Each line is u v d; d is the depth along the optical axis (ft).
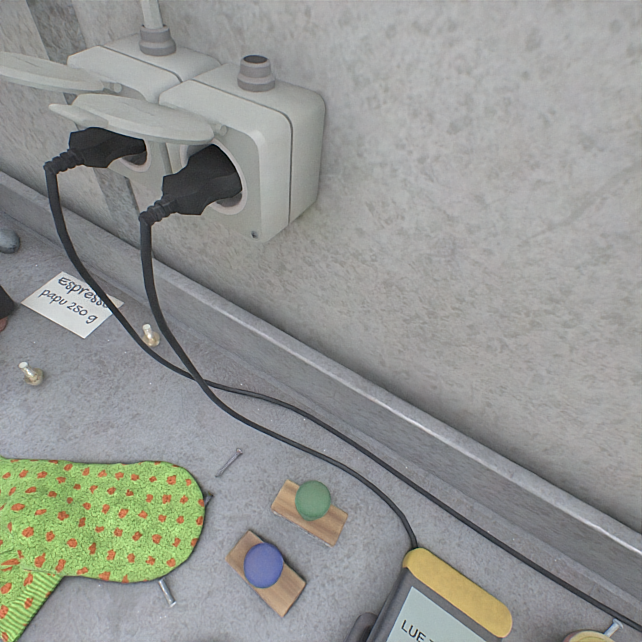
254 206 0.695
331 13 0.604
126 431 1.235
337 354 1.244
